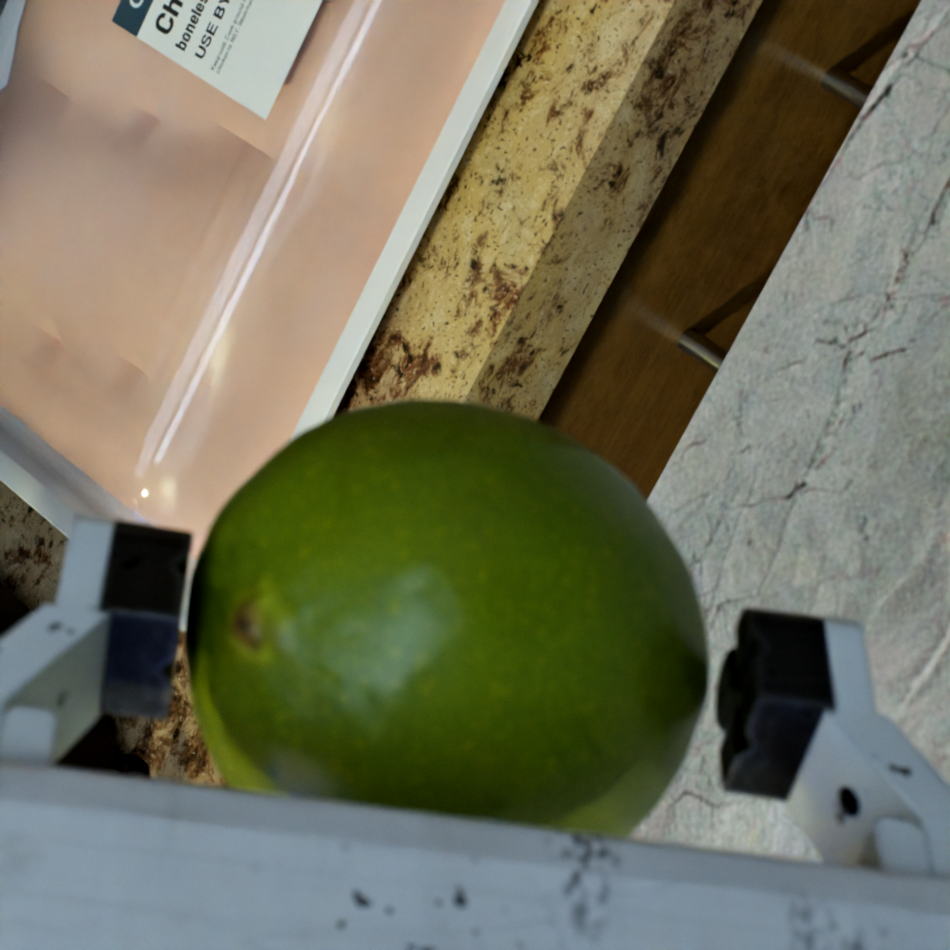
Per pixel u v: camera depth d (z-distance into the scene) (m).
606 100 0.640
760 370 0.649
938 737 0.609
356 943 0.230
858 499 0.629
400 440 0.279
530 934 0.234
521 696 0.270
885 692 0.619
